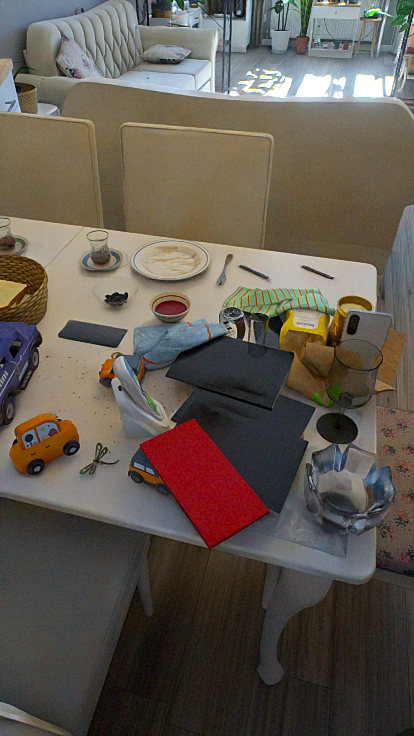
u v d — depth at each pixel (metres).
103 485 0.793
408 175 2.065
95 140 1.583
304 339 0.975
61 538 1.040
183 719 1.191
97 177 1.636
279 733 1.171
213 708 1.208
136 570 1.057
